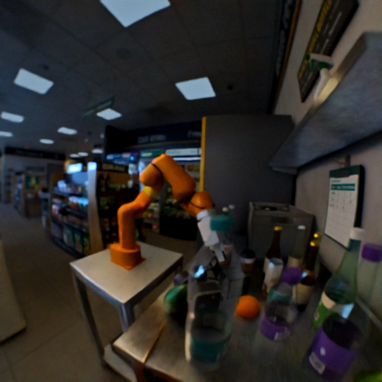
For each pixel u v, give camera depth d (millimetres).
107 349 606
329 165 513
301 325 273
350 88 138
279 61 1063
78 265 532
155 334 276
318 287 415
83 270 507
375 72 95
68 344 625
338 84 141
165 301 347
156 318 329
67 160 8916
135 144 4490
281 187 1024
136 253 631
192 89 2352
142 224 2220
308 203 741
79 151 7488
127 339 246
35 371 383
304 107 749
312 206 682
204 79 2049
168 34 1198
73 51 1195
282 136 1004
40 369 404
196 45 1367
